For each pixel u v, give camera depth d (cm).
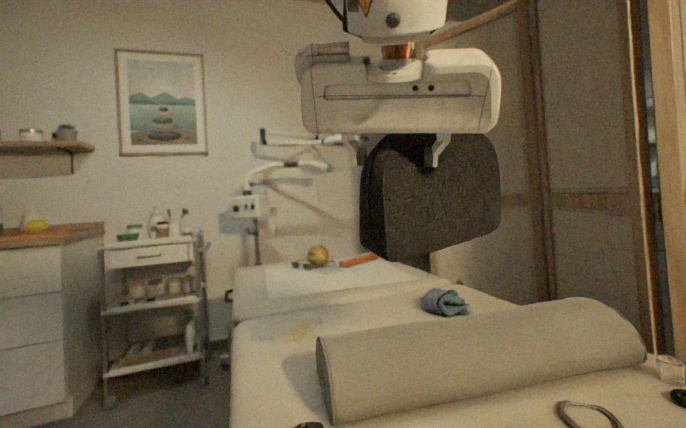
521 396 44.5
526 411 41.6
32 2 193.9
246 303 92.8
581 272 91.4
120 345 201.5
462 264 132.3
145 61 209.7
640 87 66.7
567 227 97.3
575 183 91.4
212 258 219.2
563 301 56.8
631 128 67.7
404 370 42.8
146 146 208.4
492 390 44.0
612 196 75.2
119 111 203.6
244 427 42.2
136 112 207.2
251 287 110.0
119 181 204.1
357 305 85.8
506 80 118.1
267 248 230.4
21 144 173.4
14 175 188.5
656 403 41.8
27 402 146.8
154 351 174.2
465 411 42.1
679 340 62.6
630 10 67.1
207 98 221.4
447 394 42.6
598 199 80.3
